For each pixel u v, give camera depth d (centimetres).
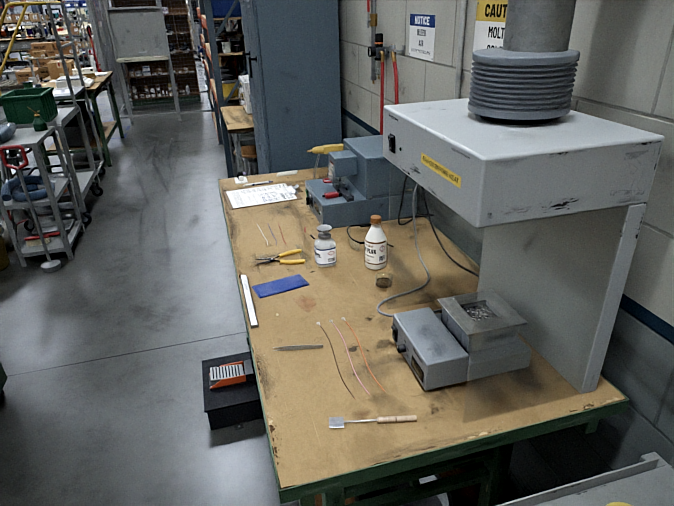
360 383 112.3
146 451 204.0
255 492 185.4
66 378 245.5
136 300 307.8
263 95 270.9
